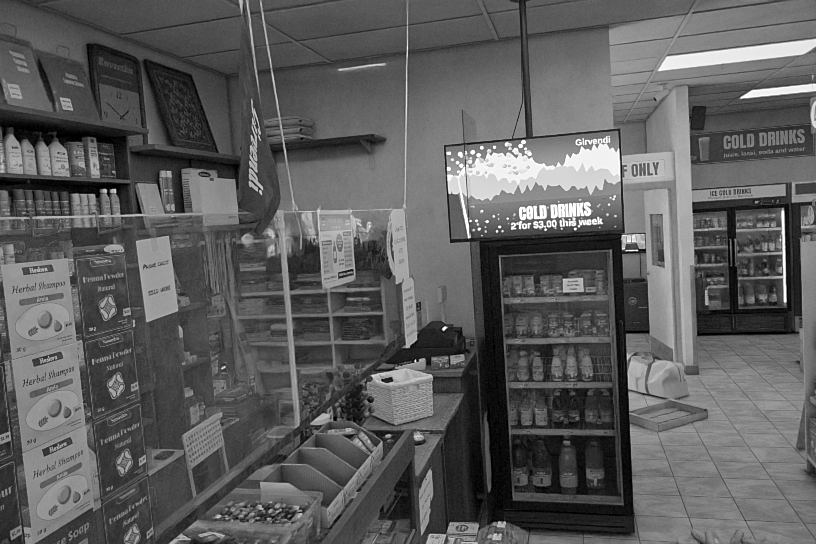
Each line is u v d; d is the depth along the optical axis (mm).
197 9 3454
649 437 5247
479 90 4551
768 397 6062
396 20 3887
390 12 3725
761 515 3856
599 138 3515
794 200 8515
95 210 3315
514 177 3643
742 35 4842
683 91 6798
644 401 6196
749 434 5164
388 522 2567
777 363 7238
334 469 2118
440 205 4688
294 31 3972
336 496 1916
